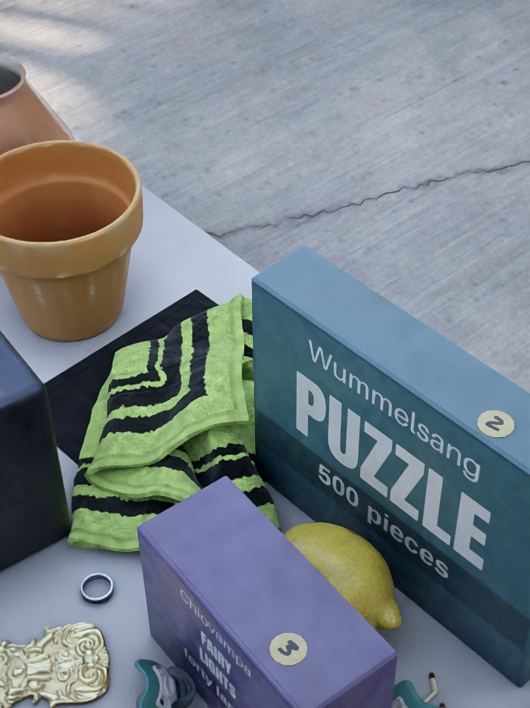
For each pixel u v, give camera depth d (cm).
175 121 264.5
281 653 74.3
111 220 111.7
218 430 95.9
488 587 82.8
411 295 225.6
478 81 274.3
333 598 77.1
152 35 288.9
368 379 81.2
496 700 85.6
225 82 274.8
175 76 276.7
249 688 76.6
